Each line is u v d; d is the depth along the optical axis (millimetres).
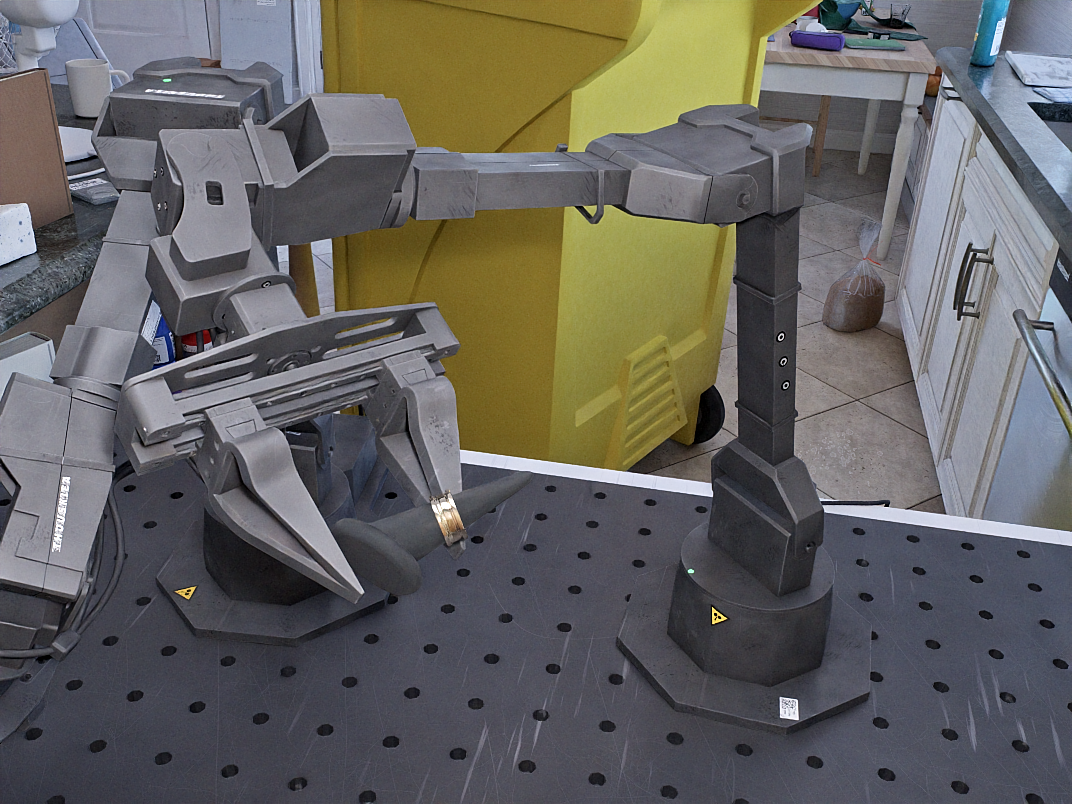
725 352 3356
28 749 764
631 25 1622
